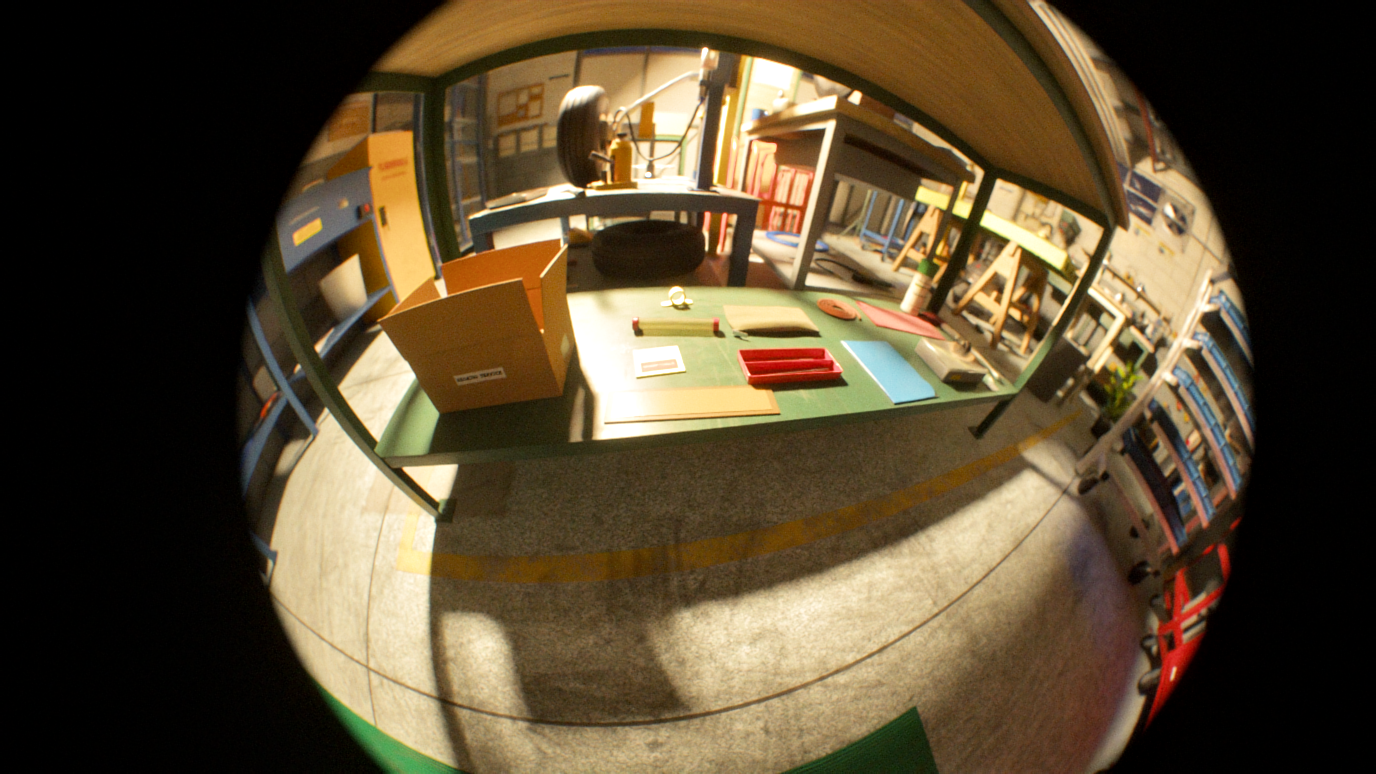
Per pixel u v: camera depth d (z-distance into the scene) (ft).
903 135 1.700
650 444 1.231
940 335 2.566
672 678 1.028
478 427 1.020
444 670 0.606
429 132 0.536
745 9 0.522
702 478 1.886
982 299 4.974
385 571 0.771
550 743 0.593
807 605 1.395
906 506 1.937
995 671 1.001
